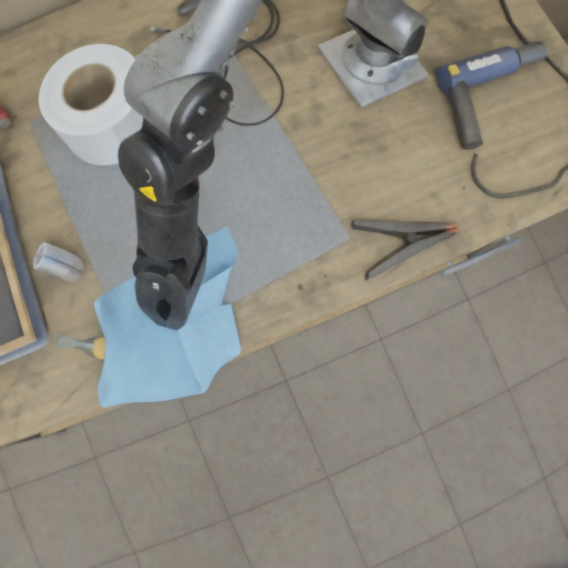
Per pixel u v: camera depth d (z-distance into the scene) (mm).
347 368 1531
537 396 1513
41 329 663
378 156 747
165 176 409
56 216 726
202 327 655
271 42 787
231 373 1526
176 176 419
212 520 1437
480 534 1427
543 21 807
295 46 786
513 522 1433
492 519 1436
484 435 1490
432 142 753
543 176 744
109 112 642
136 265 531
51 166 740
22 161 744
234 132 751
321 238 719
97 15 800
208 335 661
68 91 667
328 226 722
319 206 728
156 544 1420
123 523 1432
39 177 739
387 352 1541
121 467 1466
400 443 1486
